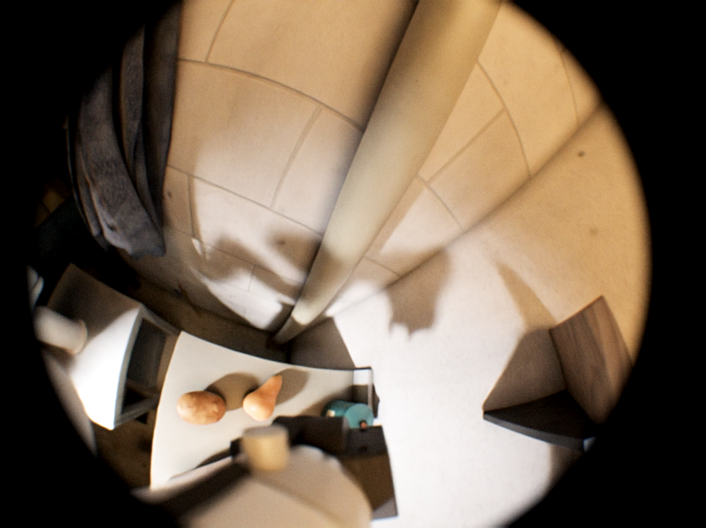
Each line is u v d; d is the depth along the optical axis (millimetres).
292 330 670
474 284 262
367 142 153
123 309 225
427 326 325
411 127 118
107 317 167
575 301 74
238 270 484
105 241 136
